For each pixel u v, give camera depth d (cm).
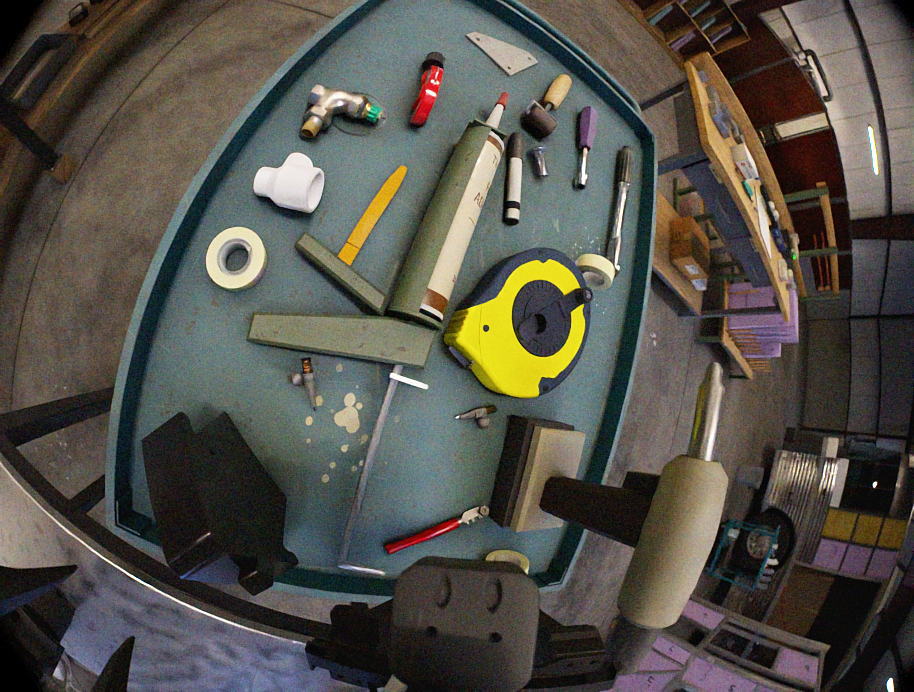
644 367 185.9
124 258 65.7
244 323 24.4
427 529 31.9
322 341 24.9
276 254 25.6
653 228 47.4
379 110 27.2
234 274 23.0
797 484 316.9
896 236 299.6
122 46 40.7
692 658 119.8
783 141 226.1
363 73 28.2
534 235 39.1
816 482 286.3
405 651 7.1
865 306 674.5
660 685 122.9
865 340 707.2
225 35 70.1
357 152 28.7
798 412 781.8
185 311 21.6
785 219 129.8
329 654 11.0
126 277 66.7
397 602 8.0
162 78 60.2
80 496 28.8
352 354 25.8
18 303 35.9
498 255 36.6
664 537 17.8
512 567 9.4
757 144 99.5
